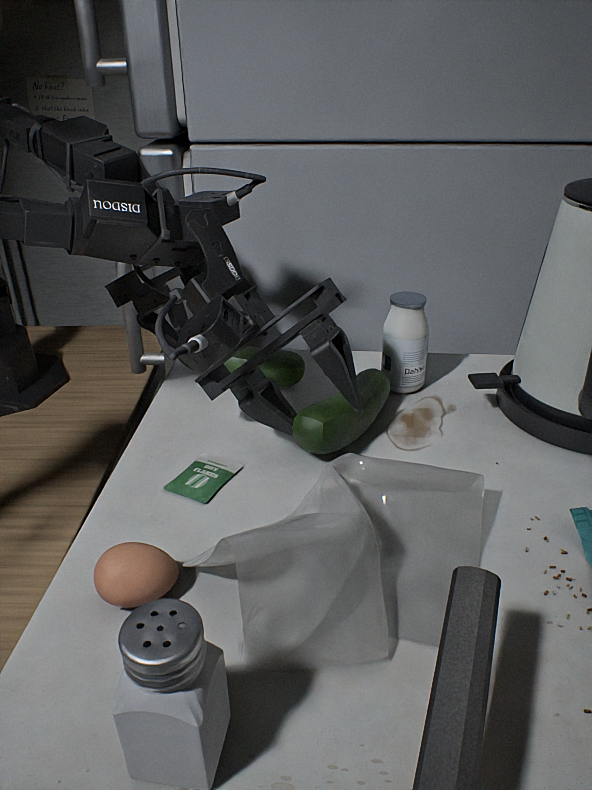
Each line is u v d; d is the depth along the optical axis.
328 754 0.344
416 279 0.789
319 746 0.348
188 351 0.443
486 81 0.675
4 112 0.711
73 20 1.342
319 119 0.709
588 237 0.530
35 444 0.860
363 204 0.751
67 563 0.473
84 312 1.679
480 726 0.294
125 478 0.562
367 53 0.673
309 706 0.369
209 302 0.499
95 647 0.407
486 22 0.649
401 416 0.643
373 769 0.336
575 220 0.539
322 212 0.760
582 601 0.433
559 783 0.327
